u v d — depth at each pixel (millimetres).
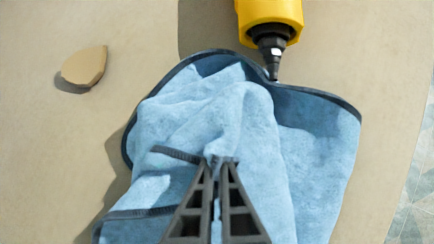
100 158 181
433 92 1012
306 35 190
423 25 185
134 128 178
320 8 194
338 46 186
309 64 184
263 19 150
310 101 165
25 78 202
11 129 192
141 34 201
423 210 907
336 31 189
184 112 153
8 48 212
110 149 182
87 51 193
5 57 210
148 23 203
